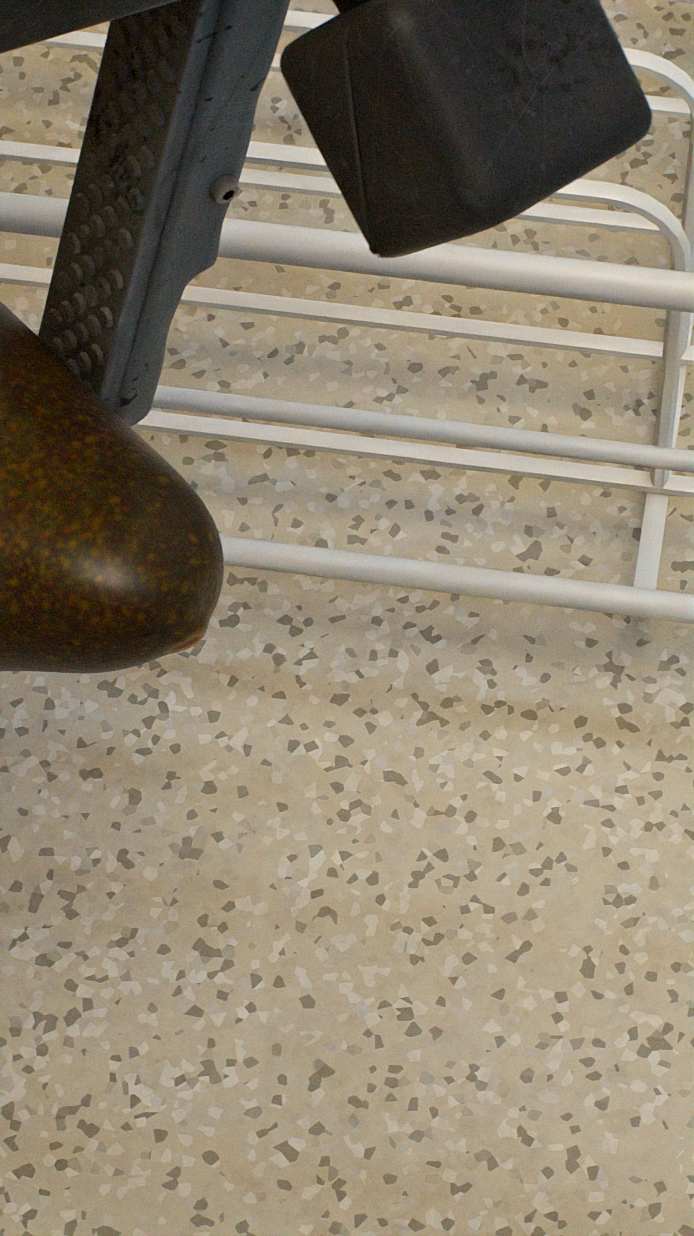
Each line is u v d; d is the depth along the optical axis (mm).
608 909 646
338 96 348
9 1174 620
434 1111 625
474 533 689
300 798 659
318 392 707
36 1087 629
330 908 647
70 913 647
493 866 651
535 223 728
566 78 344
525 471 668
